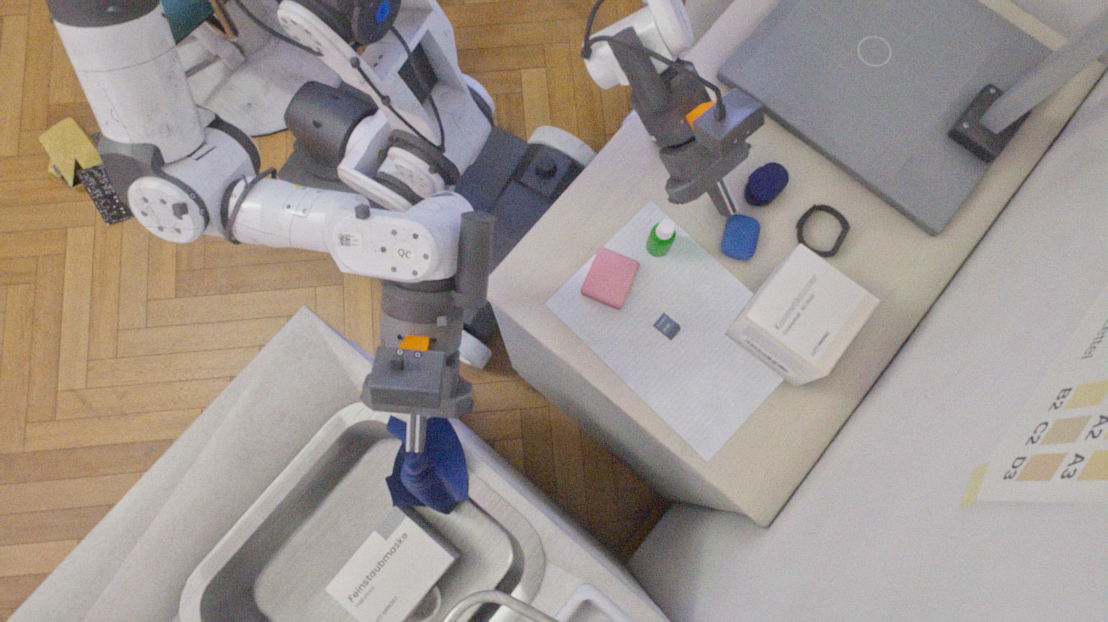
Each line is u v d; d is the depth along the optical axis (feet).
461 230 2.492
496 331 6.220
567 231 3.463
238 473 3.081
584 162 5.935
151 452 5.982
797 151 3.560
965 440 2.163
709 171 3.159
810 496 3.008
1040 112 3.613
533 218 5.785
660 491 5.480
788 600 2.455
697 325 3.364
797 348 2.943
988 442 2.034
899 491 2.307
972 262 3.360
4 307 6.244
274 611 3.360
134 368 6.134
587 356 3.332
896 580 1.937
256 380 3.168
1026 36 3.625
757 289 3.388
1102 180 2.685
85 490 5.913
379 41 3.764
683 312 3.377
